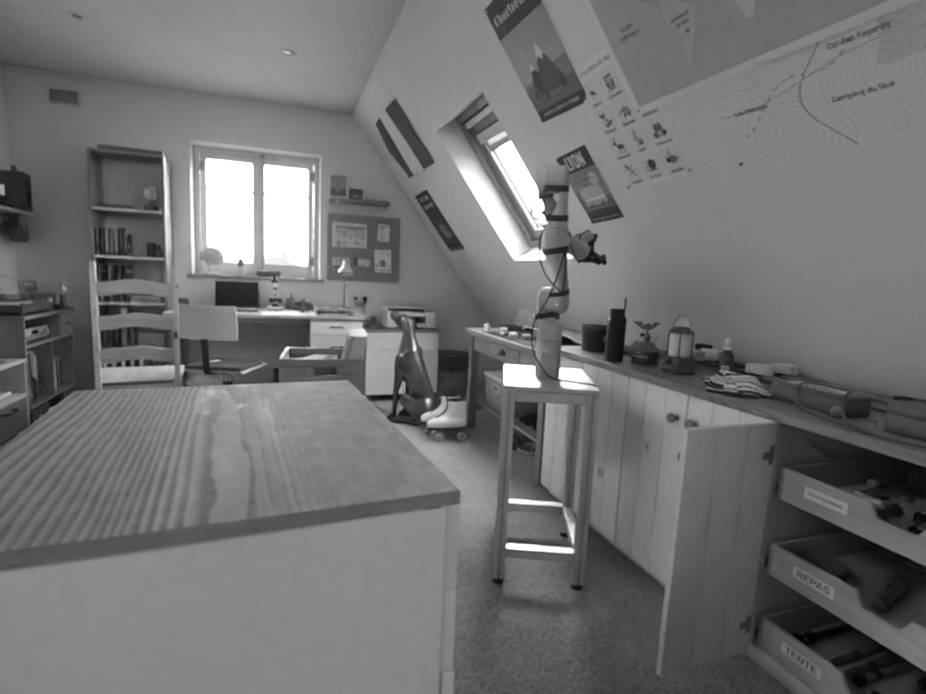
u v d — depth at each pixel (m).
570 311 3.333
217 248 4.236
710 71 1.459
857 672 1.345
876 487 1.472
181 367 3.178
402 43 2.865
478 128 3.170
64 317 3.510
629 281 2.527
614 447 2.060
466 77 2.549
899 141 1.187
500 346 3.219
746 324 2.028
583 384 1.813
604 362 2.108
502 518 1.811
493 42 2.194
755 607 1.470
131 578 0.556
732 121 1.508
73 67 3.610
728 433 1.319
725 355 1.760
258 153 4.381
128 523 0.573
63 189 3.822
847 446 1.506
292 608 0.634
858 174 1.311
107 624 0.553
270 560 0.614
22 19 2.908
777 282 1.761
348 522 0.648
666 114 1.689
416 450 0.858
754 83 1.381
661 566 1.806
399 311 4.399
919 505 1.333
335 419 1.017
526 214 3.395
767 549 1.452
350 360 2.264
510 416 1.754
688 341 1.878
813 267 1.603
